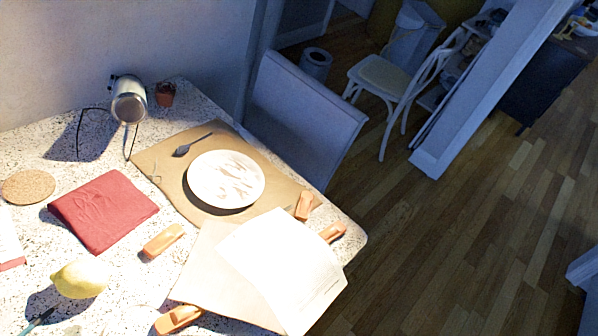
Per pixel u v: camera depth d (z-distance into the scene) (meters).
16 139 0.962
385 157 2.776
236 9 1.326
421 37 3.172
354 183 2.509
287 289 0.858
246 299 0.813
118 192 0.922
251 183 1.060
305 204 1.028
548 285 2.373
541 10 1.970
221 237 0.915
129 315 0.762
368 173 2.611
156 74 1.235
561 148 3.564
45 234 0.824
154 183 0.982
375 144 2.845
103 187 0.911
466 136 2.481
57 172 0.931
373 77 2.558
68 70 0.999
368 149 2.784
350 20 4.189
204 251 0.887
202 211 0.965
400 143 2.938
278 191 1.077
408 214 2.454
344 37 3.876
